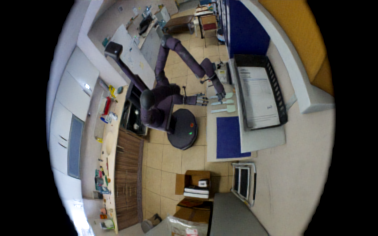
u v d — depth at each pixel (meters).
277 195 0.291
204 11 2.080
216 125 0.818
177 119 1.792
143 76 2.116
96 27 0.903
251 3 0.119
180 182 1.371
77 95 0.685
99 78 1.332
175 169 1.767
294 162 0.210
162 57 0.738
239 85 0.431
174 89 0.718
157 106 1.053
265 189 0.460
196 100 0.764
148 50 2.372
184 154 1.814
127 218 1.157
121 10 1.497
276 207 0.260
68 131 0.466
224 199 1.091
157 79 0.937
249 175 0.820
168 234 0.954
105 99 1.509
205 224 0.736
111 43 0.419
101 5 0.347
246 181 0.836
